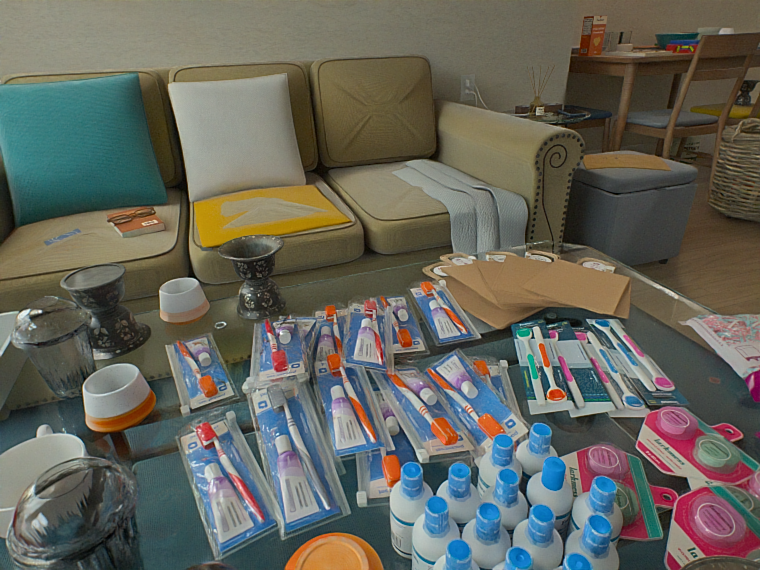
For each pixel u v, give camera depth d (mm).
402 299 940
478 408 632
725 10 3388
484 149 1696
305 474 559
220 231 1339
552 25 2307
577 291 908
